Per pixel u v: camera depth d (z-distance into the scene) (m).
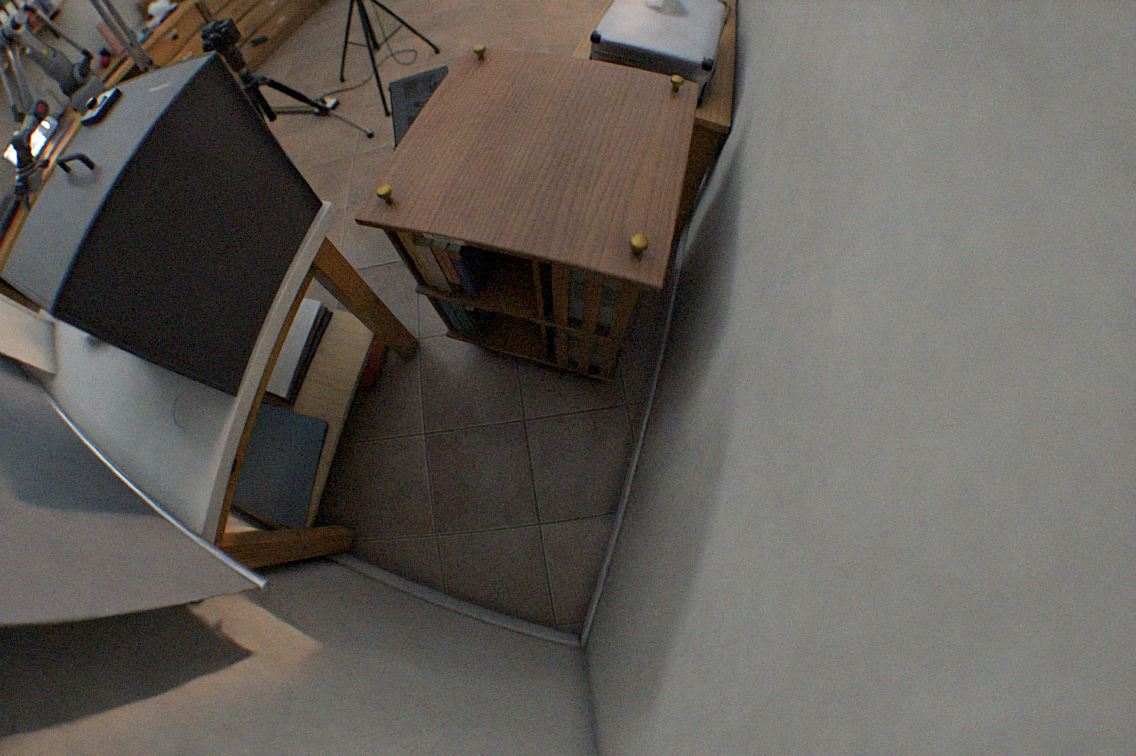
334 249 0.775
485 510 1.189
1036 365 0.101
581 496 1.203
